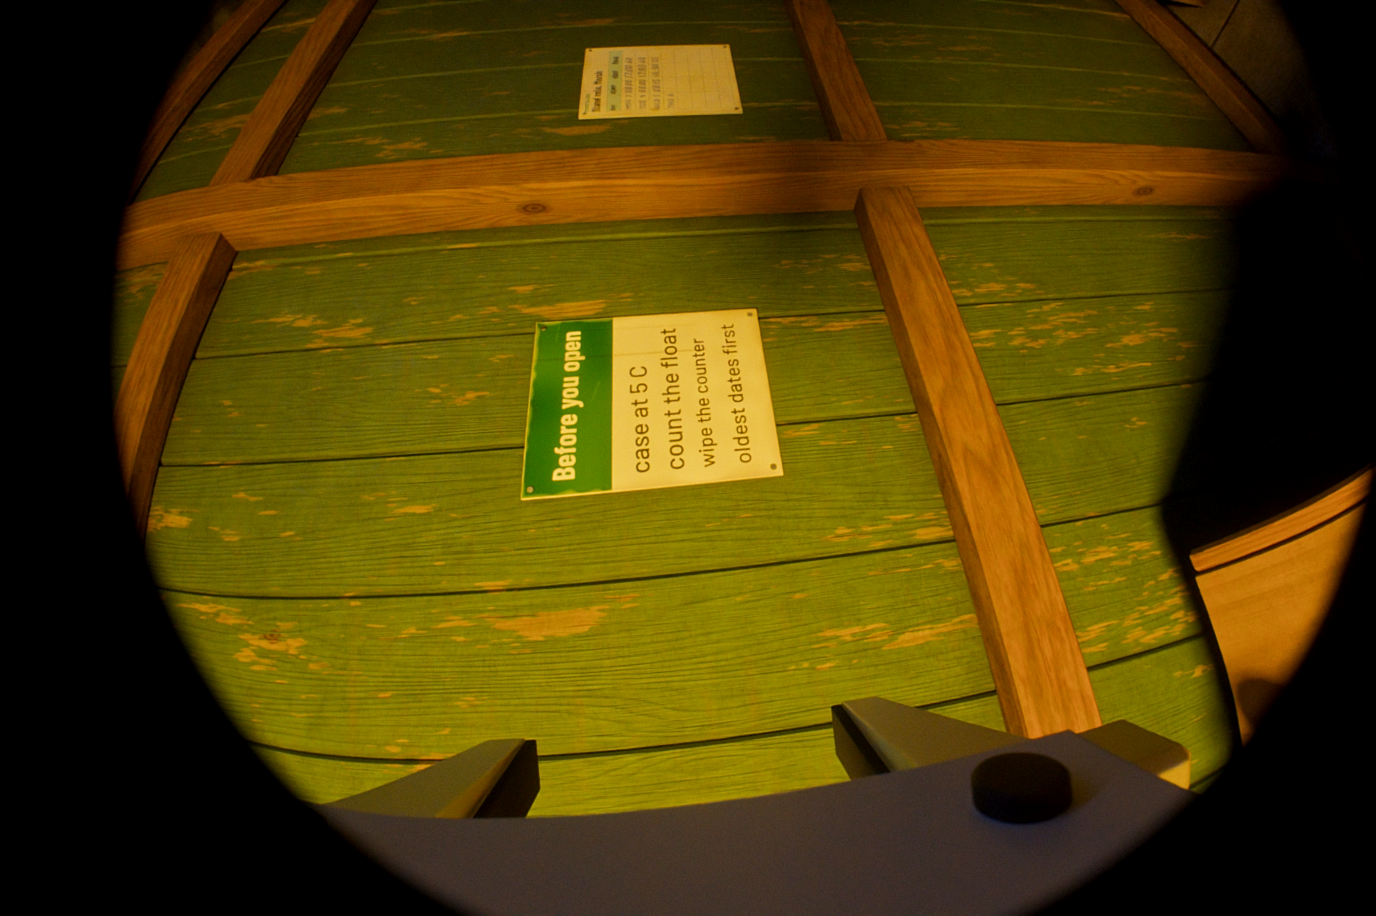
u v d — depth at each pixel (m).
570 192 0.685
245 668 0.422
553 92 0.890
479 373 0.604
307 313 0.633
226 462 0.530
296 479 0.524
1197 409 0.636
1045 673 0.433
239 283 0.651
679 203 0.723
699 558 0.515
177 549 0.468
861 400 0.615
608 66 0.929
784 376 0.626
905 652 0.481
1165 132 0.960
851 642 0.483
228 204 0.631
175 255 0.613
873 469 0.573
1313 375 0.677
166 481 0.504
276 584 0.468
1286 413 0.640
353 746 0.404
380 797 0.058
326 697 0.422
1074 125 0.939
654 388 0.602
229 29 0.921
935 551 0.531
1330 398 0.658
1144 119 0.976
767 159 0.719
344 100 0.864
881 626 0.492
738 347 0.637
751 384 0.611
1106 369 0.658
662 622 0.484
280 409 0.563
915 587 0.512
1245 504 0.570
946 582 0.516
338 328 0.625
